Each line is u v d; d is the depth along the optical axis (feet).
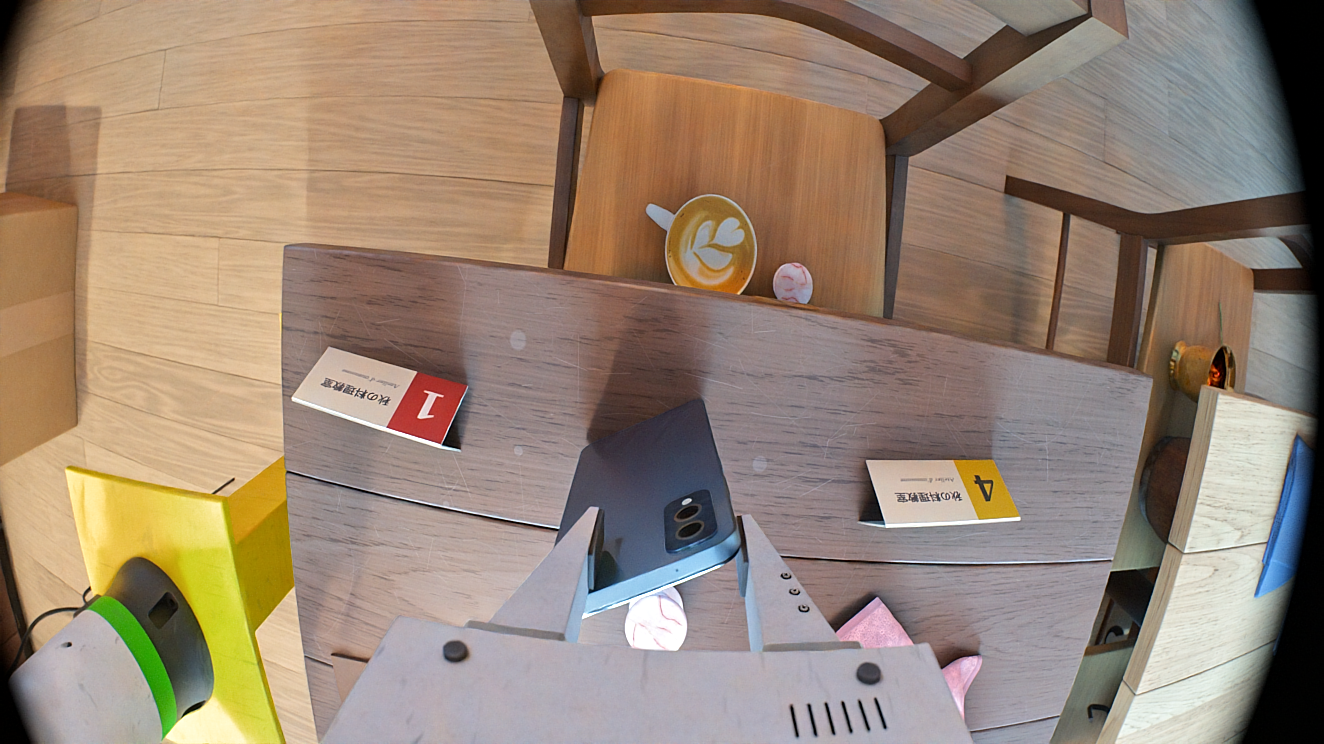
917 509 1.126
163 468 3.851
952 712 0.376
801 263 2.055
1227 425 1.209
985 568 1.278
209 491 3.857
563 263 2.147
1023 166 3.379
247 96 3.413
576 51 1.618
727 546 0.693
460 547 1.291
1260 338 3.457
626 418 1.237
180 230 3.559
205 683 1.561
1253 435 1.212
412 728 0.368
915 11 3.257
